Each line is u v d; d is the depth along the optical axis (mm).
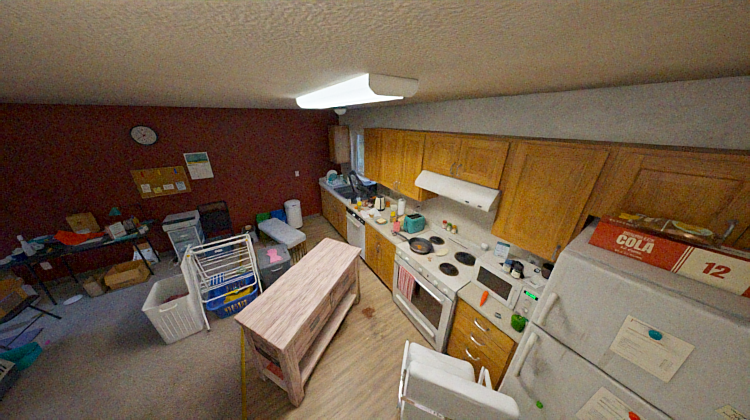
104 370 1858
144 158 2905
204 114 3105
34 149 2386
